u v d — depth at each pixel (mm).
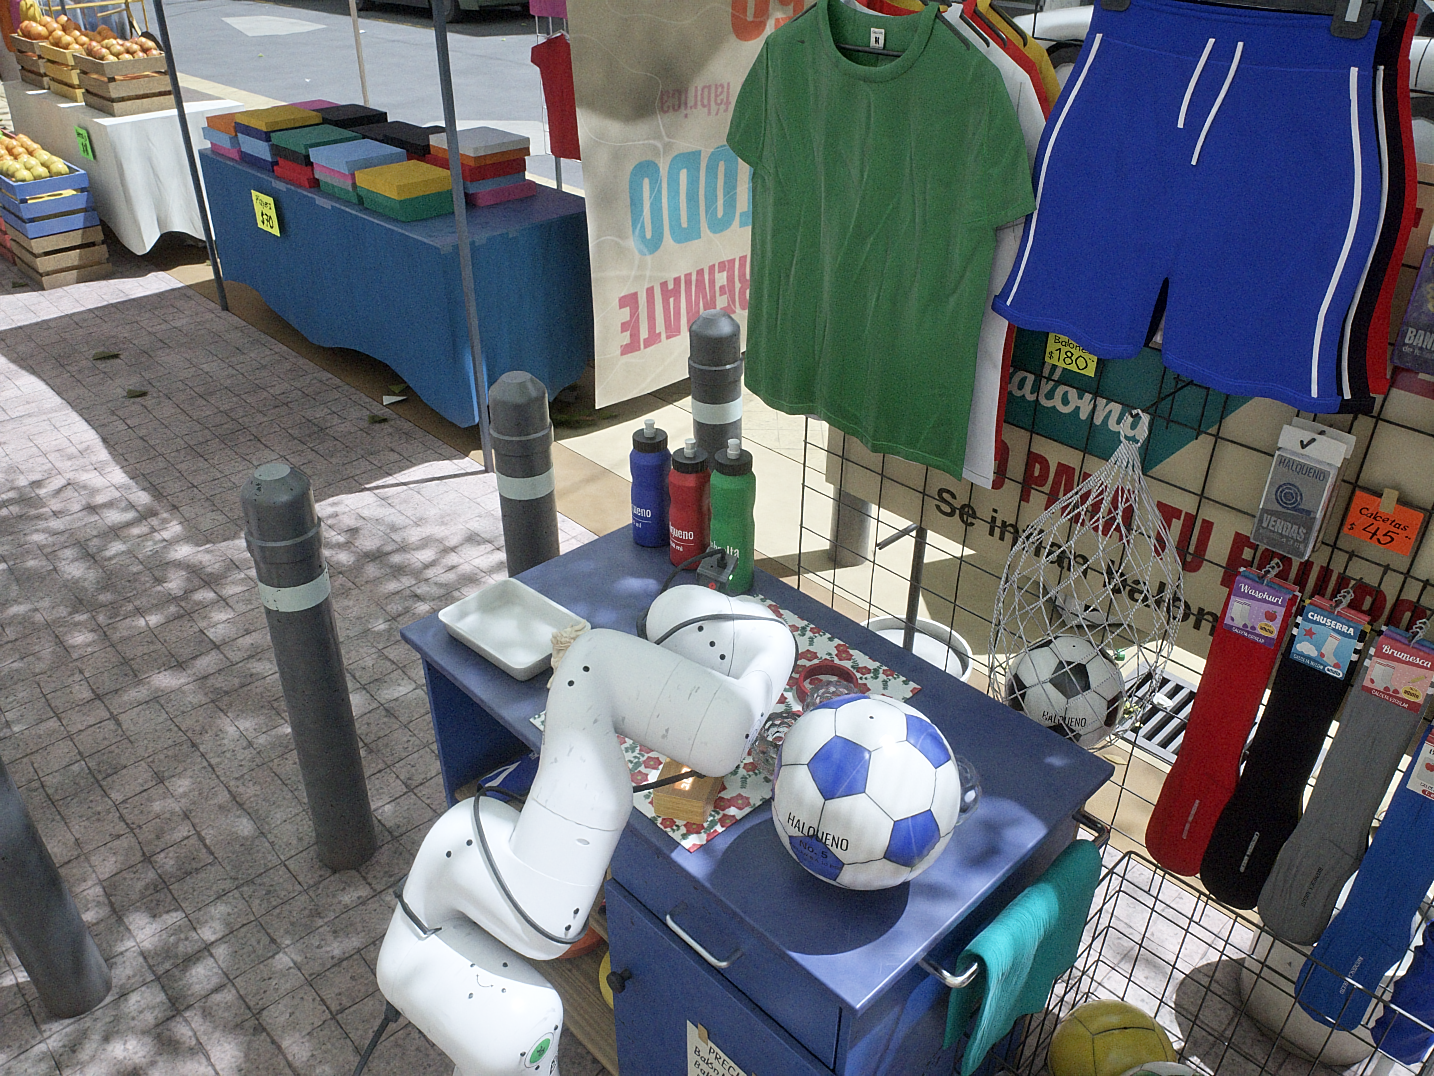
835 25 1625
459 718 1854
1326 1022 1697
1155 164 1355
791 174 1776
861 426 1872
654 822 1386
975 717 1560
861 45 1606
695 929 1400
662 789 1376
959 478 1756
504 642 1699
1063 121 1424
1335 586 1566
